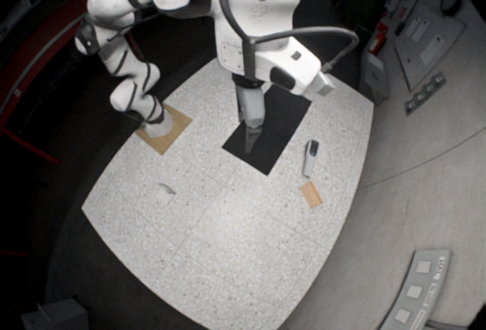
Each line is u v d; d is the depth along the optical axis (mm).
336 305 540
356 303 443
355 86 2280
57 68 1087
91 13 152
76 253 1160
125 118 1853
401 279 321
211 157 823
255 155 831
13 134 585
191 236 682
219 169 802
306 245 683
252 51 128
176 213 716
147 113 668
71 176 1513
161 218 702
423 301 150
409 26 704
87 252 1200
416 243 354
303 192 760
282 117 924
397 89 938
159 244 656
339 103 1008
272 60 142
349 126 939
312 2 4401
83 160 1609
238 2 93
